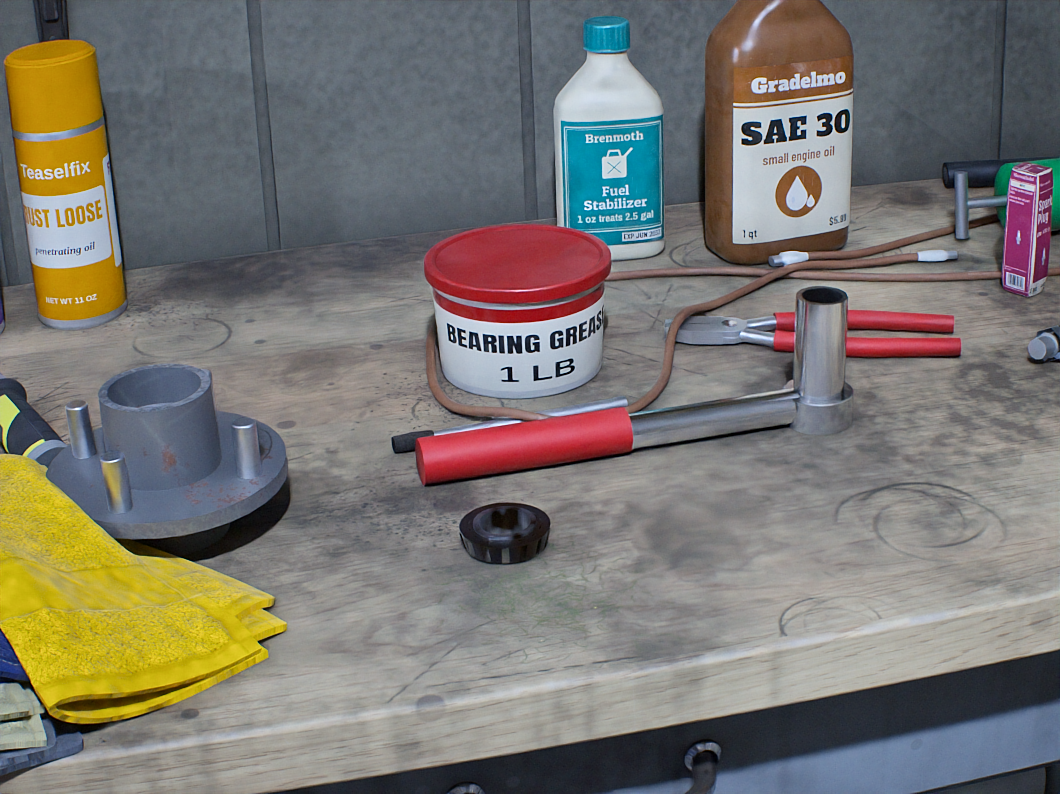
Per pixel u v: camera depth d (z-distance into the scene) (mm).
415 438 1011
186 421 889
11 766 745
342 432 1041
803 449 1002
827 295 1011
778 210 1246
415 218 1350
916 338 1107
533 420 988
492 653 825
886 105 1403
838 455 994
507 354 1059
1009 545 896
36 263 1186
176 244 1312
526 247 1102
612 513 943
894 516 928
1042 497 940
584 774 899
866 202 1384
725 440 1016
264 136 1298
